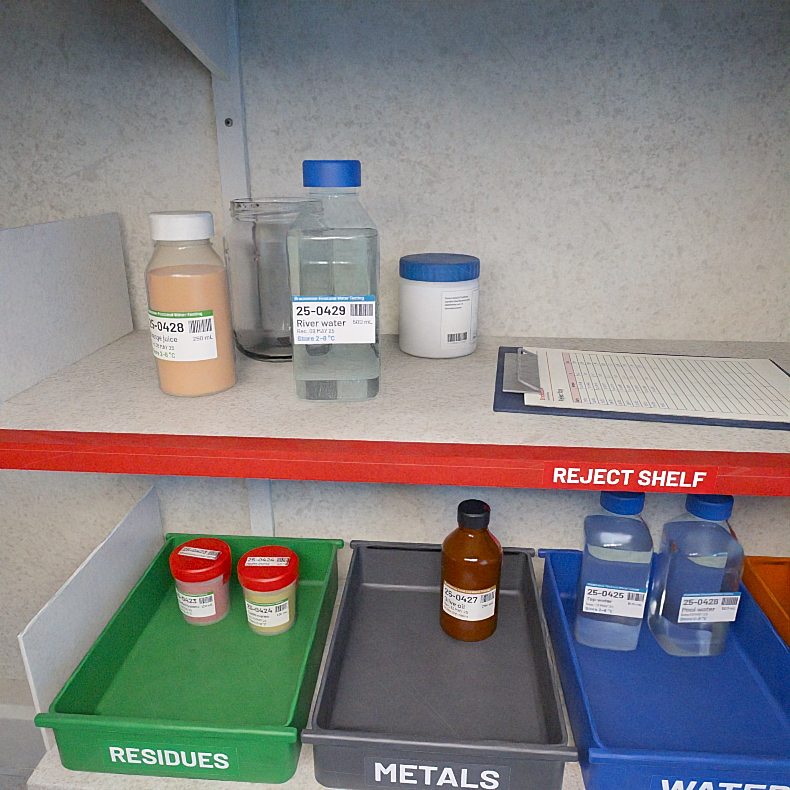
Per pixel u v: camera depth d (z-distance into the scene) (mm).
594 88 577
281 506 750
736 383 498
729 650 641
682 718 563
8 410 454
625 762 463
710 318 639
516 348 593
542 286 641
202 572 648
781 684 569
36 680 515
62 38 595
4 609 835
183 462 397
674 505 712
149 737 496
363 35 576
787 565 692
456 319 559
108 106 612
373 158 611
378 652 640
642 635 662
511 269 637
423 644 651
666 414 438
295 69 590
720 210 604
